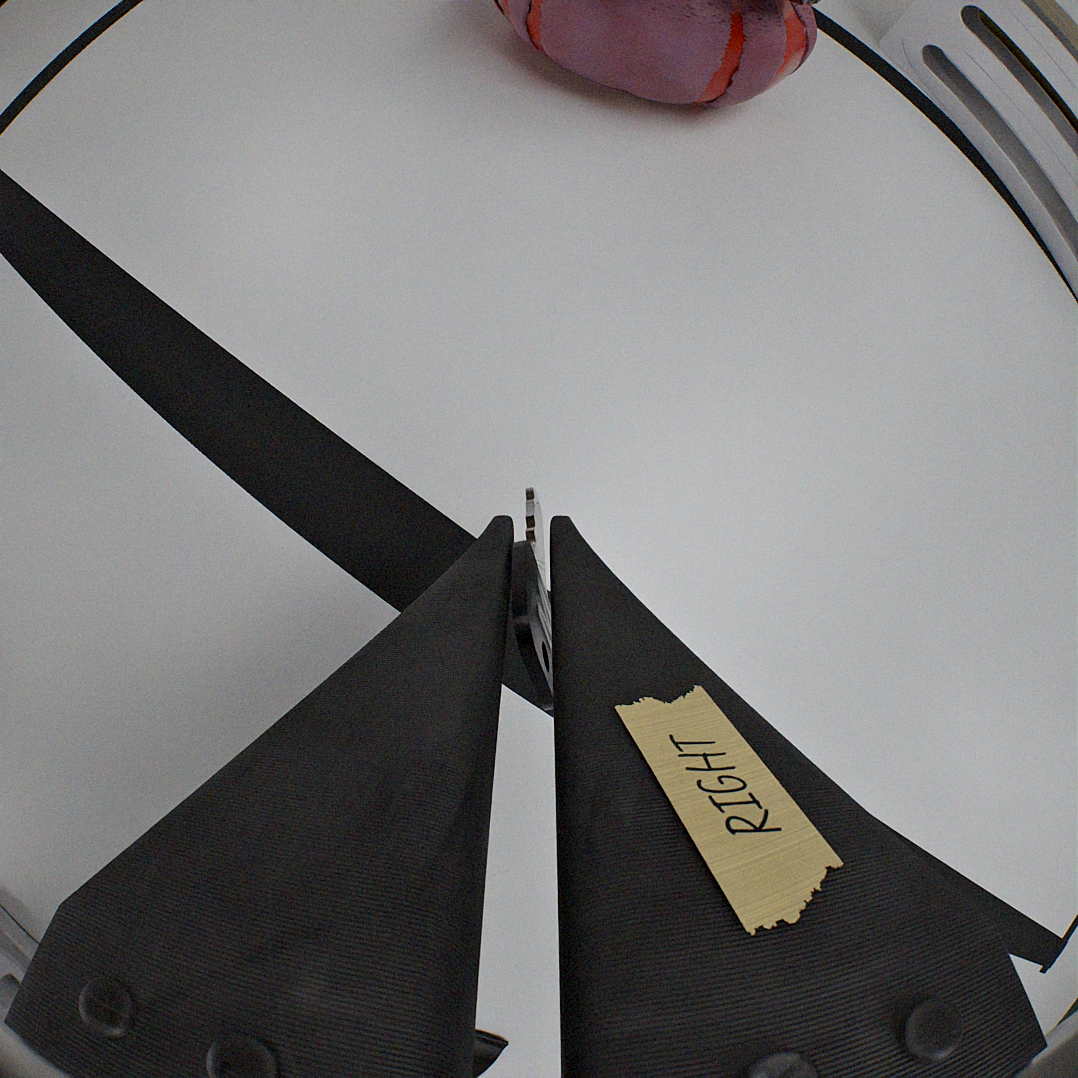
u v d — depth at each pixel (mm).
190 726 162
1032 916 226
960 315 209
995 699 209
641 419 184
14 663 150
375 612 172
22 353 151
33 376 153
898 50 205
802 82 202
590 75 165
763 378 191
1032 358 219
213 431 165
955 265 210
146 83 156
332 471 171
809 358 194
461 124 178
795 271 195
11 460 151
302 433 170
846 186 201
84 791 154
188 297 164
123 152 156
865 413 197
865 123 206
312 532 170
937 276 208
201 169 163
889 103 211
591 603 67
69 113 148
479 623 63
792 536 191
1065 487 221
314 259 170
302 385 170
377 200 173
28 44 132
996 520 209
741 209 192
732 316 190
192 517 164
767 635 190
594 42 140
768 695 189
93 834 153
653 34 129
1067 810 226
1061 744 221
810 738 192
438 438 176
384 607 173
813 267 196
